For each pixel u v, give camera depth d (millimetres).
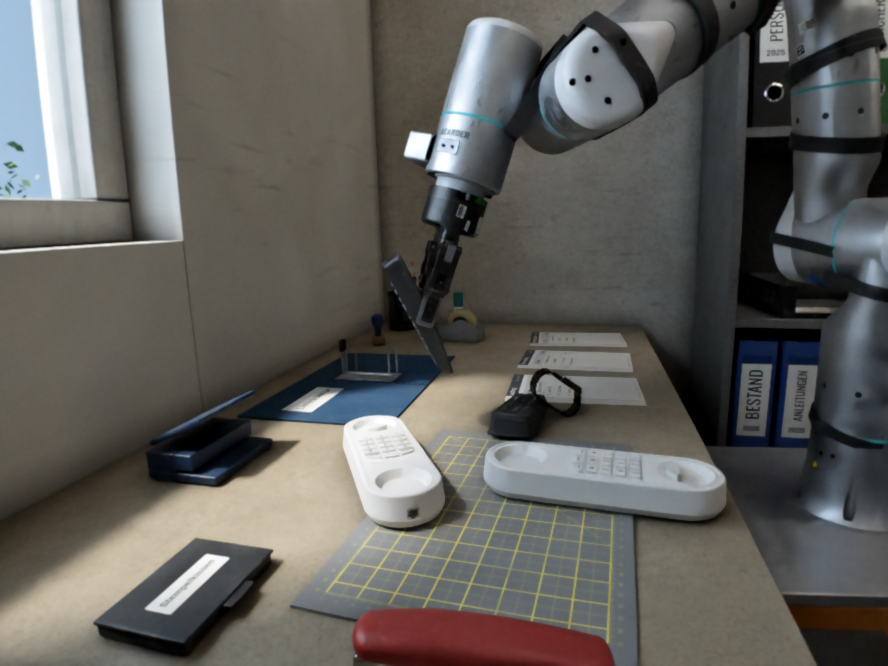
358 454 572
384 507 481
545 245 1432
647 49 522
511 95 631
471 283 1498
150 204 770
